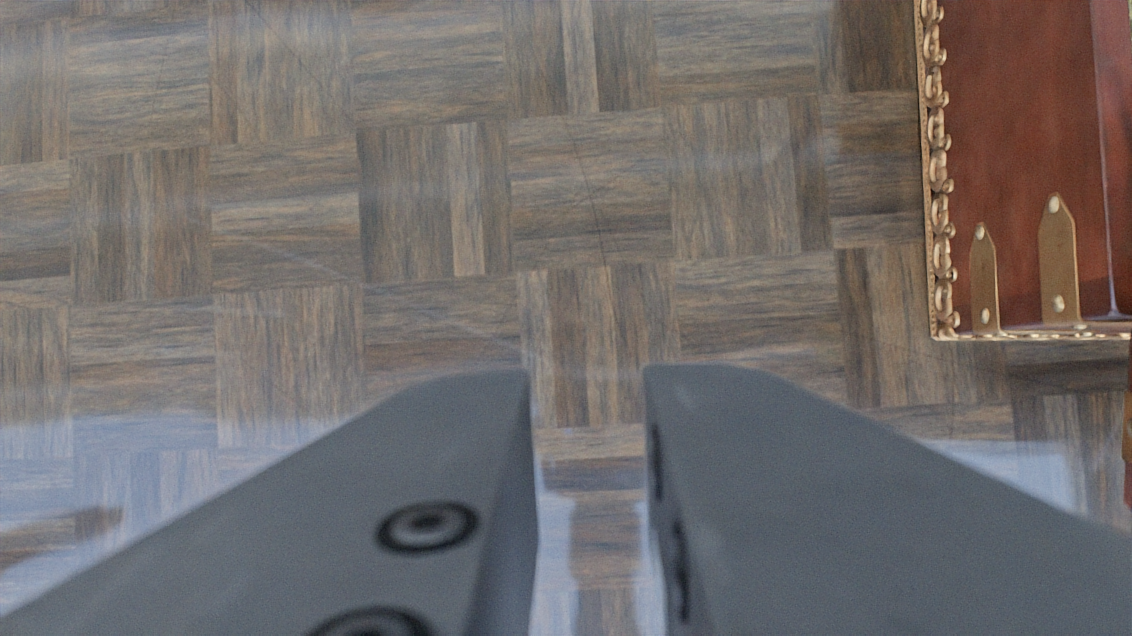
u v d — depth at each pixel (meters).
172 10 0.298
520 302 0.281
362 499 0.066
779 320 0.276
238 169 0.291
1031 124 0.205
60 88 0.298
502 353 0.280
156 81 0.296
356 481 0.069
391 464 0.073
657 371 0.098
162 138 0.294
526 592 0.084
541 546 0.274
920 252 0.275
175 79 0.296
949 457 0.067
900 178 0.277
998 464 0.267
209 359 0.286
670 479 0.069
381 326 0.284
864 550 0.053
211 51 0.296
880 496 0.061
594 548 0.273
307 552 0.057
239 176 0.291
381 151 0.289
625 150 0.283
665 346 0.277
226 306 0.287
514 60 0.288
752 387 0.089
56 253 0.293
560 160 0.285
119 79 0.297
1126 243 0.174
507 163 0.286
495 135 0.287
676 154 0.282
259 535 0.060
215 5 0.297
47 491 0.286
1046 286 0.198
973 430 0.269
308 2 0.295
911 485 0.062
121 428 0.286
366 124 0.290
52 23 0.301
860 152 0.278
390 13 0.293
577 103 0.286
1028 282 0.208
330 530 0.060
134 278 0.290
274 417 0.283
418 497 0.065
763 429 0.076
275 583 0.053
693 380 0.093
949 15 0.253
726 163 0.281
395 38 0.292
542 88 0.287
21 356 0.291
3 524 0.286
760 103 0.282
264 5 0.296
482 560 0.055
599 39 0.287
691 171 0.281
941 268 0.259
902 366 0.272
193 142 0.293
